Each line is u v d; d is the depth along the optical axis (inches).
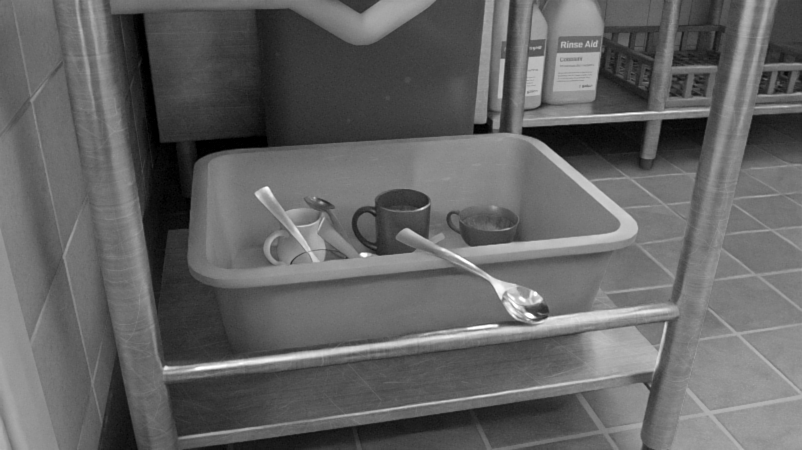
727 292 48.94
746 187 65.98
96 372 30.59
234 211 42.48
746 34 25.04
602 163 70.76
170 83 53.57
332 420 30.37
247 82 54.87
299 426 30.11
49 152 26.08
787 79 70.01
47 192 25.37
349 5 43.92
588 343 35.39
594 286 34.77
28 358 19.77
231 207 42.28
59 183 27.18
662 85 65.45
